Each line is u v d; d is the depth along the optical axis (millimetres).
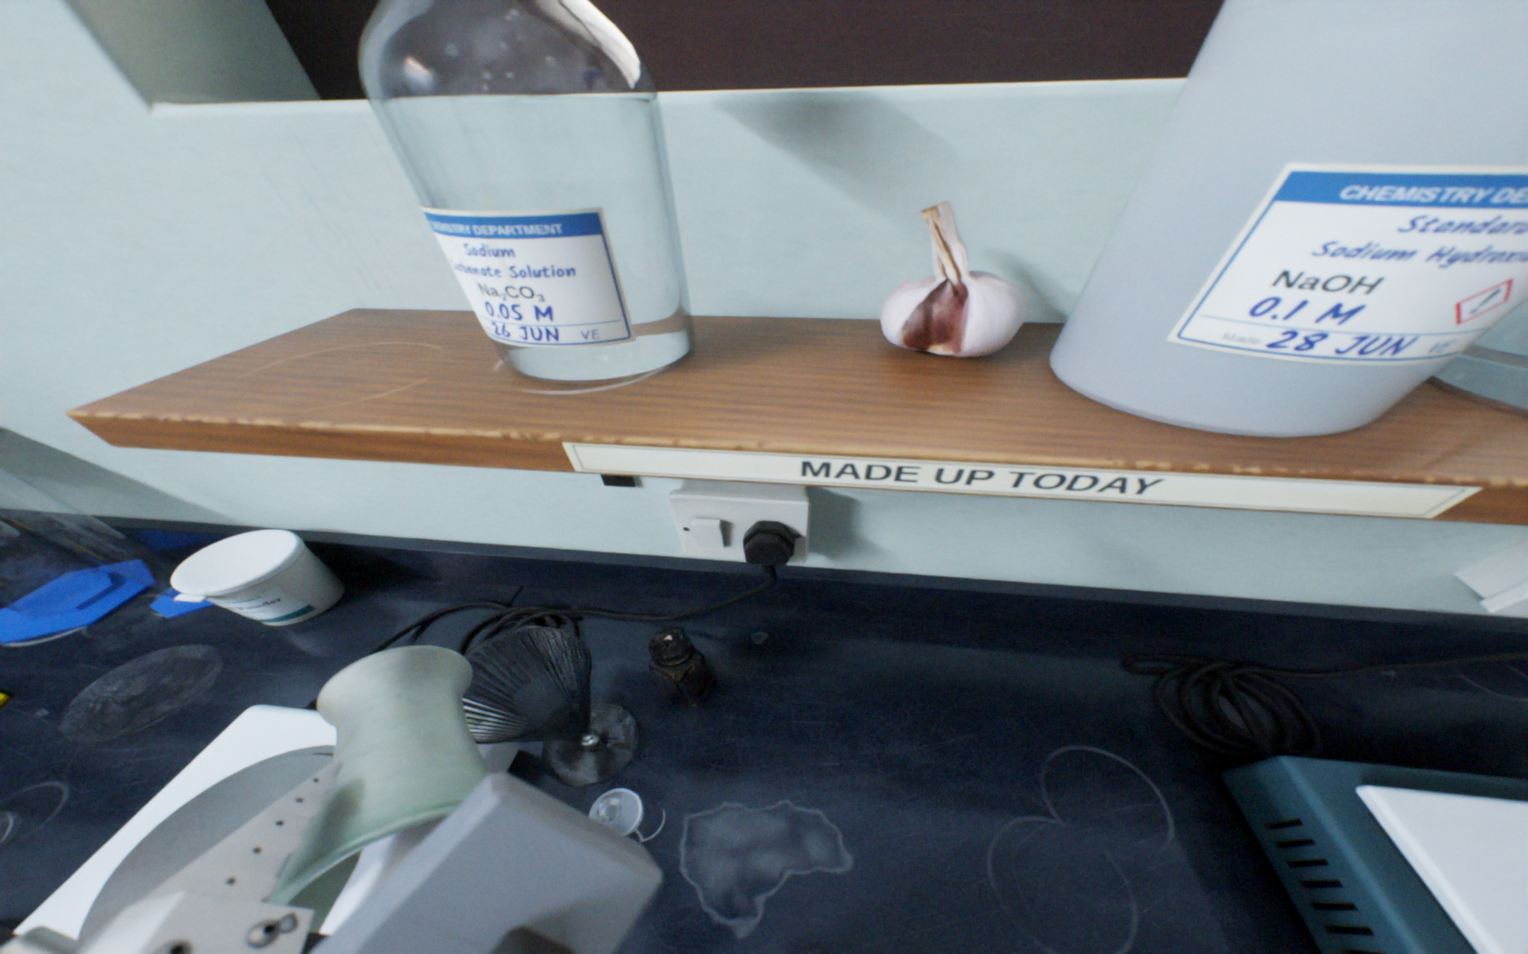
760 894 310
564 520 447
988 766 369
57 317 324
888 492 369
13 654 463
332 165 232
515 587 522
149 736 397
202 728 402
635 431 165
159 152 236
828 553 442
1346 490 143
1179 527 364
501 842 78
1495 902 232
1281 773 308
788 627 475
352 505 467
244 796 301
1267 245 120
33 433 432
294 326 309
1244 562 387
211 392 195
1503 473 138
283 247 268
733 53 253
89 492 504
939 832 335
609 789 360
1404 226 107
